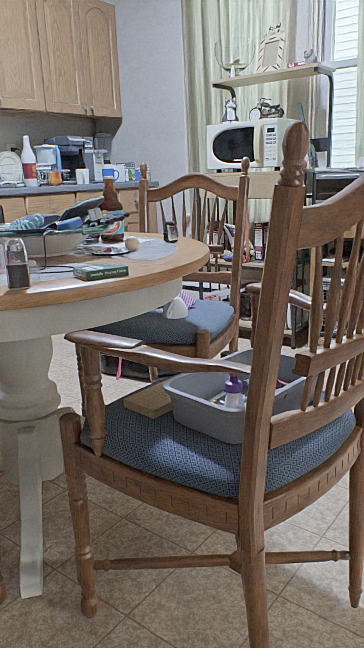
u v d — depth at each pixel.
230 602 1.192
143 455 0.914
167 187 2.018
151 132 3.794
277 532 1.417
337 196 0.672
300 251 2.826
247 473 0.779
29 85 3.229
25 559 1.250
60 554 1.366
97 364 0.927
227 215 3.279
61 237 1.268
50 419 1.483
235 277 1.911
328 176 2.563
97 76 3.643
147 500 0.919
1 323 0.989
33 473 1.378
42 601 1.216
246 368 0.747
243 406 0.907
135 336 1.643
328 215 0.659
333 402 0.842
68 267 1.147
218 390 1.097
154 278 1.064
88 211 1.359
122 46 3.767
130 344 0.856
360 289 0.781
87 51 3.543
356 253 0.735
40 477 1.450
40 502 1.386
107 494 1.618
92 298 0.982
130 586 1.250
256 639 0.871
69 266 1.143
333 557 1.129
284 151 0.598
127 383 2.485
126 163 3.815
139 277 1.036
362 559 1.128
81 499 1.075
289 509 0.867
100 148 4.138
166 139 3.727
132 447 0.935
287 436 0.787
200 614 1.163
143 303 1.164
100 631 1.129
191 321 1.678
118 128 3.975
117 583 1.261
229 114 2.940
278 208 0.620
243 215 1.875
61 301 0.947
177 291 1.325
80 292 0.958
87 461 1.013
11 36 3.088
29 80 3.224
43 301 0.930
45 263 1.137
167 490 0.885
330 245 3.174
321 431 0.952
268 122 2.668
